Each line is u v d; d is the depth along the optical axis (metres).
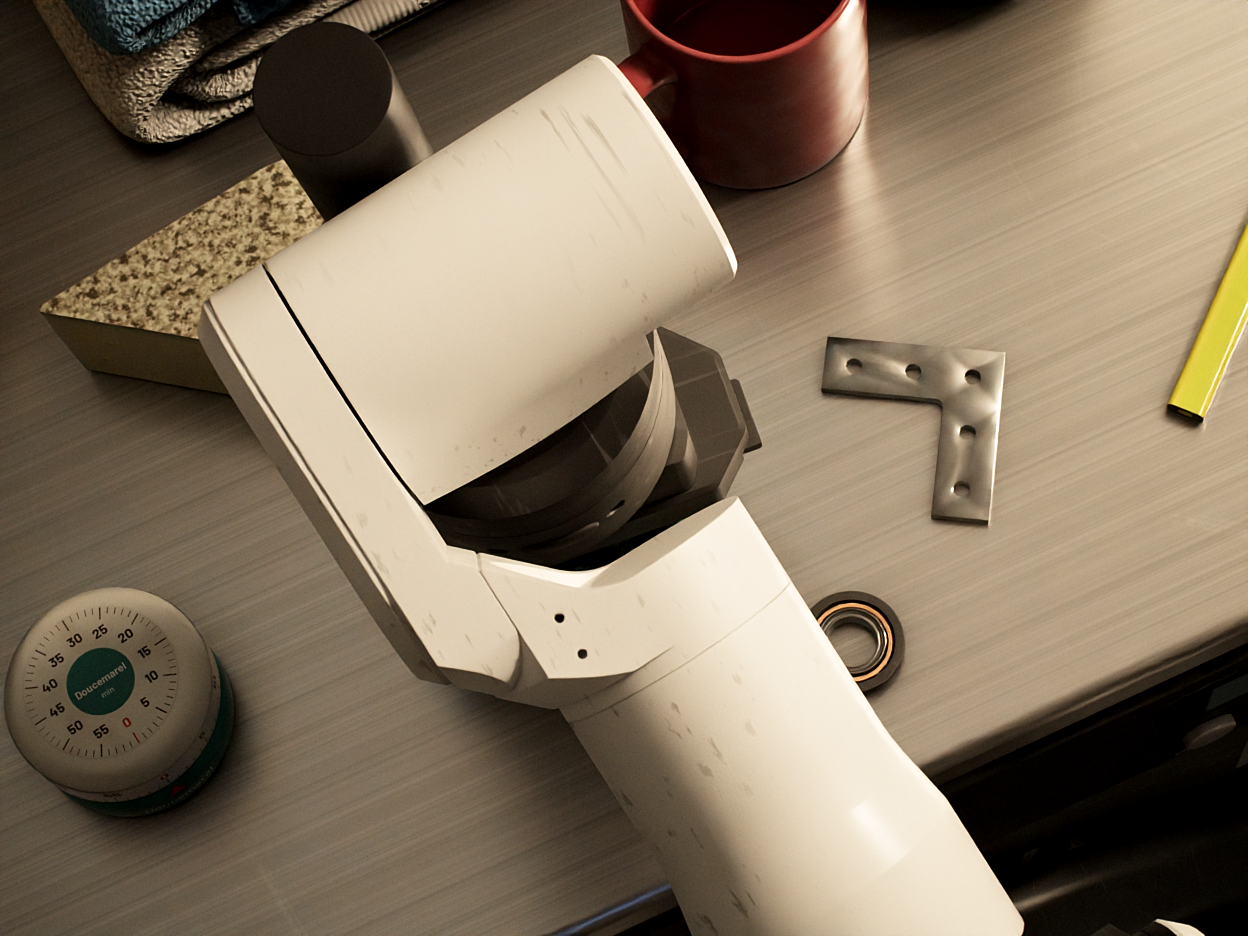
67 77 1.078
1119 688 0.970
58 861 0.977
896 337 1.014
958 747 0.964
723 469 0.893
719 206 1.037
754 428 0.911
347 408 0.696
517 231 0.698
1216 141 1.028
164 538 1.013
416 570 0.698
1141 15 1.047
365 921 0.961
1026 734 0.970
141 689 0.946
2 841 0.982
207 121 1.059
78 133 1.070
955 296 1.017
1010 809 1.056
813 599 0.985
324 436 0.696
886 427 1.003
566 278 0.700
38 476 1.025
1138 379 1.001
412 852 0.968
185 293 0.982
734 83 0.960
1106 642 0.971
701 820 0.708
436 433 0.709
